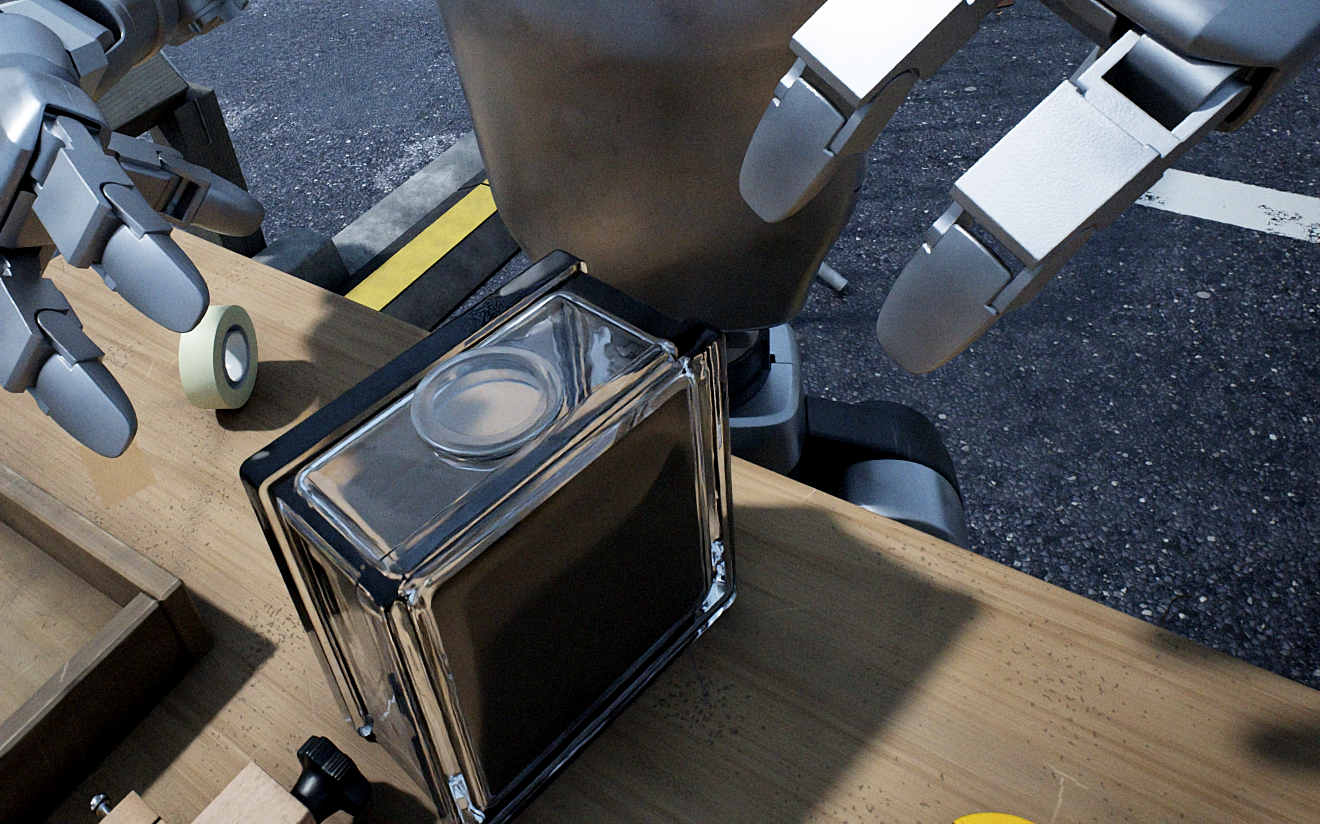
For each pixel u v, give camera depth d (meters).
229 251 0.716
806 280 0.550
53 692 0.402
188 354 0.554
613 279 0.561
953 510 0.636
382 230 2.208
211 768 0.416
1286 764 0.352
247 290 0.675
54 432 0.594
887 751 0.379
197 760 0.419
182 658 0.448
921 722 0.386
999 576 0.429
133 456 0.567
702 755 0.389
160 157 0.487
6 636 0.475
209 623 0.472
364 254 2.159
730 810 0.372
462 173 2.350
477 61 0.504
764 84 0.472
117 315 0.676
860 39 0.269
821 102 0.282
